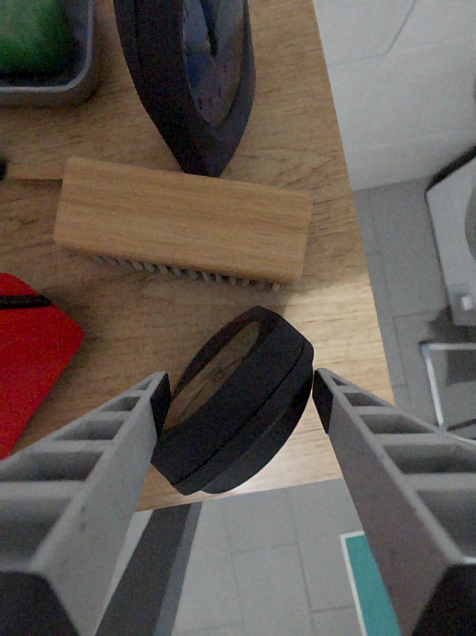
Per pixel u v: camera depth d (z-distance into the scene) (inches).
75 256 7.06
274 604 41.05
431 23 17.03
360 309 6.78
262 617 41.05
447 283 40.29
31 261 7.10
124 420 2.81
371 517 2.32
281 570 41.14
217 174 6.84
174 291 6.95
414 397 41.12
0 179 7.18
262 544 41.34
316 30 7.00
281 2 7.05
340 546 40.95
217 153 6.30
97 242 5.36
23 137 7.19
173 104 4.55
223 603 41.31
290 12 7.03
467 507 1.98
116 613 16.02
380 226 41.95
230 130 6.45
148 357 6.93
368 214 42.05
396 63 19.60
